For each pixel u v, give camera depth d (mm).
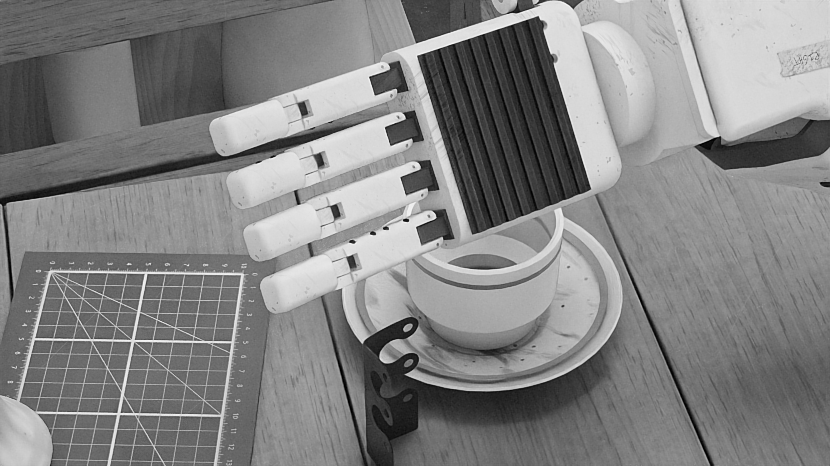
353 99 767
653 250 1067
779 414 978
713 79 792
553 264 979
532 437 969
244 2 1412
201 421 975
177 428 971
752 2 800
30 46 1379
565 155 804
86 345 1014
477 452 962
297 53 1879
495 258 1035
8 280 1056
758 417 977
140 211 1095
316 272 745
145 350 1011
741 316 1029
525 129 796
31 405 984
